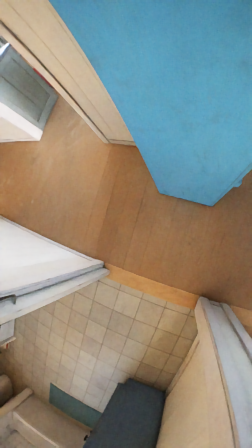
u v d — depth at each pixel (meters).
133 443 0.633
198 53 0.181
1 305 0.517
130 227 1.388
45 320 1.622
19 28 0.390
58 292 0.784
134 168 1.413
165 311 1.239
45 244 1.448
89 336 1.437
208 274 1.163
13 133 1.736
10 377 1.852
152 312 1.271
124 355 1.312
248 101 0.232
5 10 0.286
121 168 1.452
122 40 0.193
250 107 0.243
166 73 0.245
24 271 0.802
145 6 0.126
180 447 0.418
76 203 1.576
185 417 0.589
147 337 1.264
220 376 0.393
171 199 1.296
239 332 0.678
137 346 1.283
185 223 1.249
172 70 0.234
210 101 0.277
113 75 0.283
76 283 0.958
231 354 0.495
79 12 0.145
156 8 0.126
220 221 1.163
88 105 0.970
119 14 0.145
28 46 0.500
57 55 0.563
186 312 1.185
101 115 1.066
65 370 1.508
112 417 0.829
